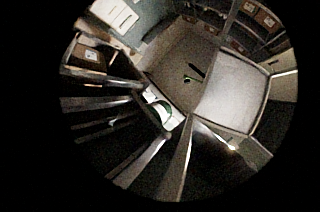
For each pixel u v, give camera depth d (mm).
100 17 330
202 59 2431
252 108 337
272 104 1464
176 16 1381
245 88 369
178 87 2545
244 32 1019
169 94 2600
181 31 2346
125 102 320
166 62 2760
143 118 337
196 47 2526
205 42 2457
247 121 336
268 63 542
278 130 743
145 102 843
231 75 404
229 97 395
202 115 427
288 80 310
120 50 687
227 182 242
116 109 623
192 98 2389
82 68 224
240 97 374
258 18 422
